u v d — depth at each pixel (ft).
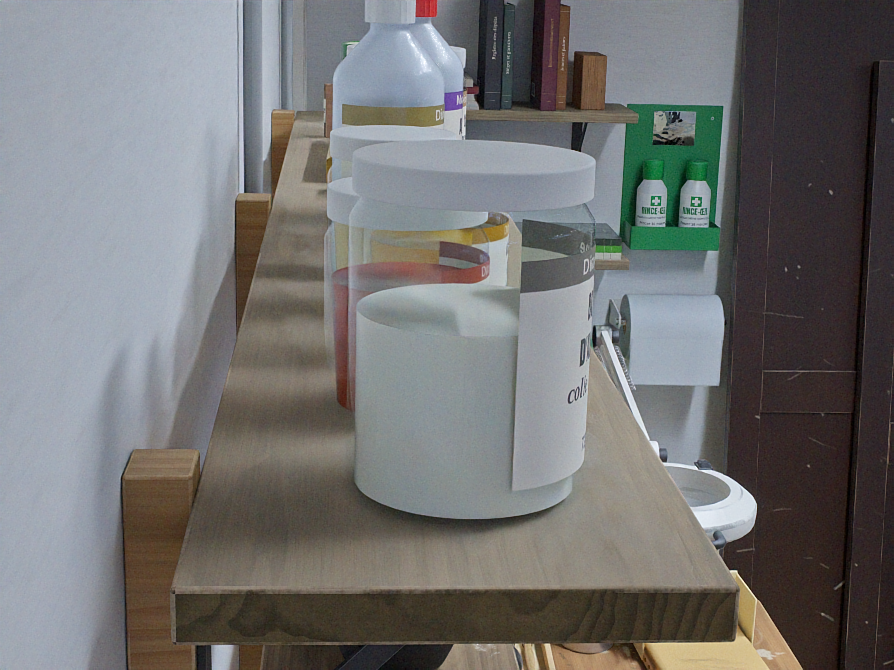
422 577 1.705
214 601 1.664
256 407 2.309
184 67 2.647
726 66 11.408
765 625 7.035
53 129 1.438
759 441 11.628
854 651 11.720
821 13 11.210
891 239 11.293
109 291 1.804
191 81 2.775
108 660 1.821
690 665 6.392
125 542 1.928
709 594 1.703
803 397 11.564
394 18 3.098
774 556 11.764
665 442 12.163
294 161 4.909
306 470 2.040
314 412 2.293
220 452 2.102
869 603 11.674
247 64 4.022
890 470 11.581
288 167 4.775
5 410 1.242
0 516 1.227
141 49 2.070
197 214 2.921
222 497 1.932
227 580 1.682
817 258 11.463
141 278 2.097
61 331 1.492
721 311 11.360
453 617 1.689
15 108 1.268
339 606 1.676
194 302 2.878
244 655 4.300
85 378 1.637
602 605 1.697
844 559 11.809
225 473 2.020
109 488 1.818
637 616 1.704
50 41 1.418
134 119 2.008
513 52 10.681
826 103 11.306
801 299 11.498
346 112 3.114
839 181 11.394
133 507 1.916
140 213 2.079
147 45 2.135
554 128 11.440
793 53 11.236
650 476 2.055
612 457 2.128
